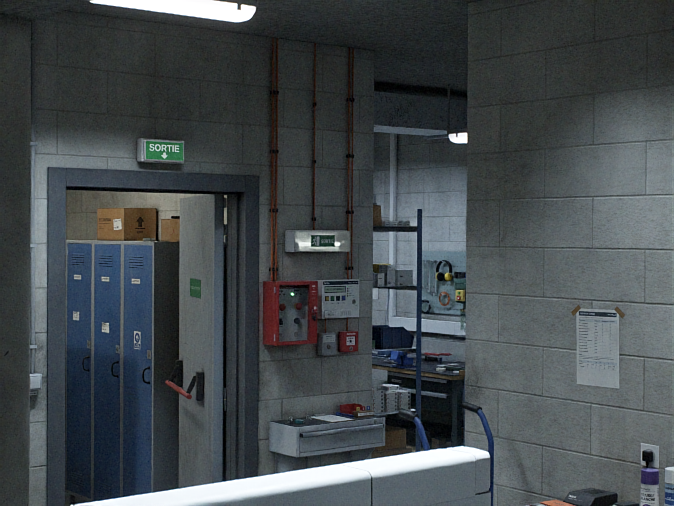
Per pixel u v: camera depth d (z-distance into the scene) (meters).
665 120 4.388
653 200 4.432
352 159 6.452
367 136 6.538
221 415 6.192
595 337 4.647
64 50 5.444
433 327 9.750
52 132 5.414
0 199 3.587
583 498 4.454
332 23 5.712
